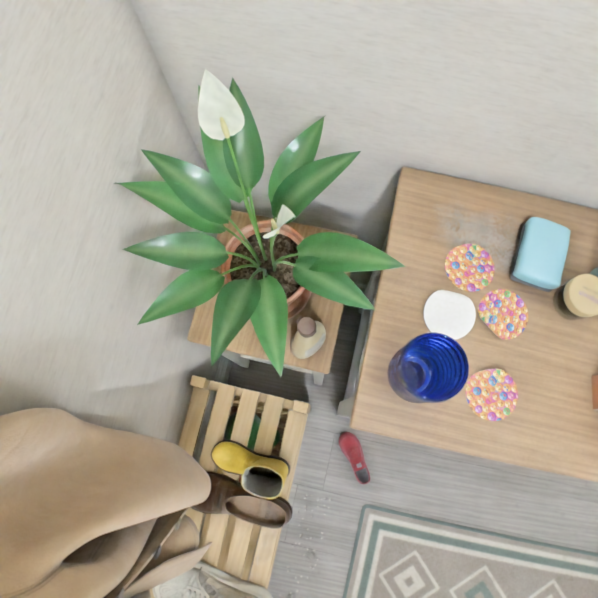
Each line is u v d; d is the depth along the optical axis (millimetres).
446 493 1356
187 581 905
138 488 515
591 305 597
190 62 593
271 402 1041
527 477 1354
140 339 761
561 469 599
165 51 581
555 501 1333
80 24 432
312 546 1338
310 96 608
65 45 420
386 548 1323
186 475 640
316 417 1426
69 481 476
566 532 1310
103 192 552
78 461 508
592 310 595
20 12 355
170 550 622
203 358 1180
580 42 418
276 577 1321
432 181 705
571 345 637
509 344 642
